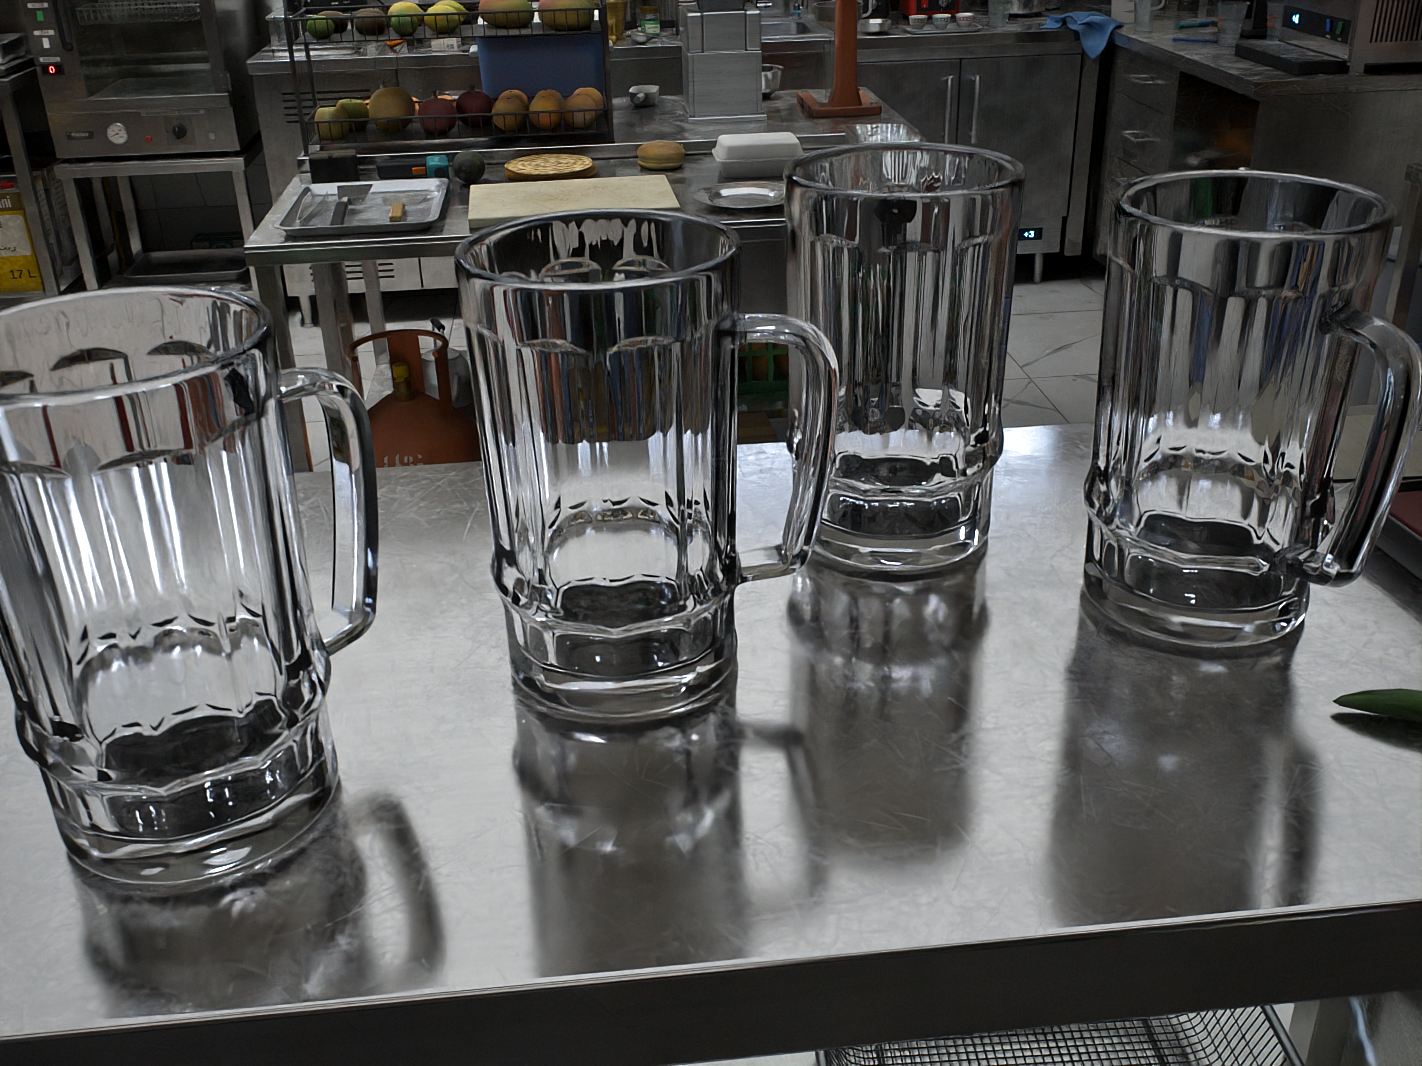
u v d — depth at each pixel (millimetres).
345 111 3115
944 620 515
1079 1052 861
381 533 589
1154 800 418
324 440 3948
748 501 609
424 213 2707
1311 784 423
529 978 359
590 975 360
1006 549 563
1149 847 399
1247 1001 387
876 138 3072
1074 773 431
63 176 4502
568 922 377
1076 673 481
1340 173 3795
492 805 423
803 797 423
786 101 3547
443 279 4804
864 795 423
